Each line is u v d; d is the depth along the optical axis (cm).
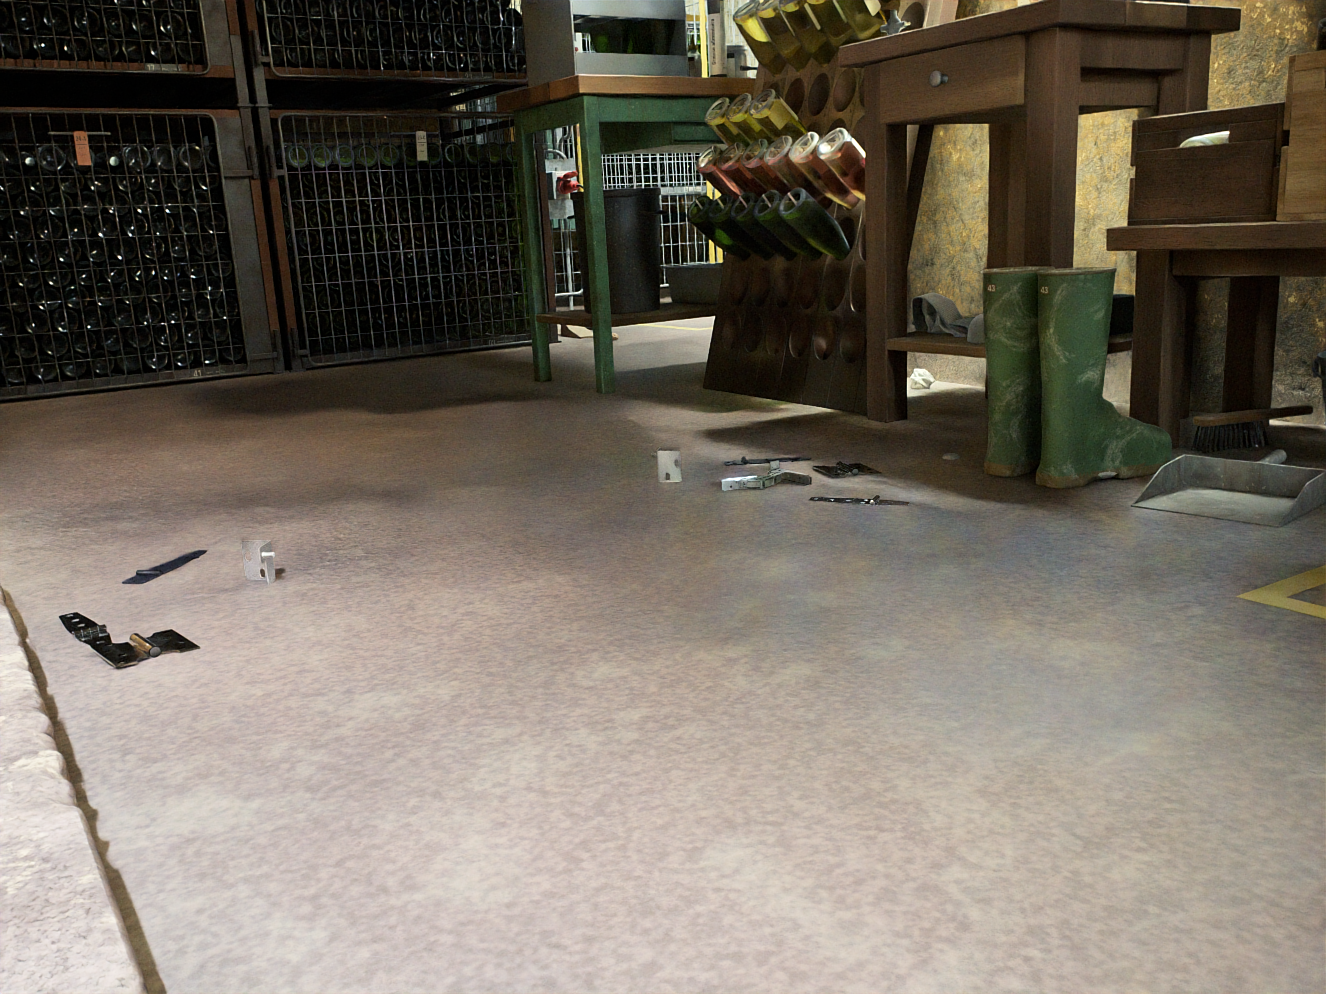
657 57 349.9
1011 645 138.1
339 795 110.2
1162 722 116.5
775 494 217.6
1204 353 272.7
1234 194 214.5
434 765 115.2
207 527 215.4
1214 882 89.5
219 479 257.5
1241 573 159.7
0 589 154.5
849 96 316.4
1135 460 214.8
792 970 81.4
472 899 92.0
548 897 91.7
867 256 278.2
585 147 337.6
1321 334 250.1
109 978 71.0
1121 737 113.7
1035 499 204.0
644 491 225.2
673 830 100.6
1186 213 222.8
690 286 391.5
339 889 94.5
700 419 301.4
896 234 273.8
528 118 365.3
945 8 287.3
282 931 89.3
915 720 119.5
